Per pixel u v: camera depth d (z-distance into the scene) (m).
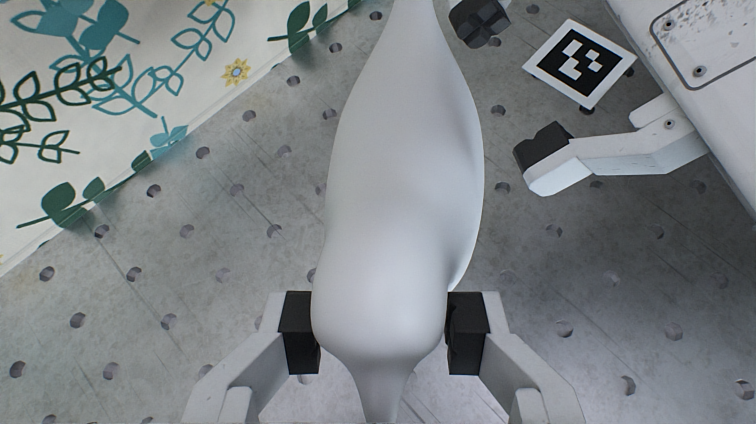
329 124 0.440
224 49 0.413
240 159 0.434
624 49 0.442
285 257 0.396
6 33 0.294
